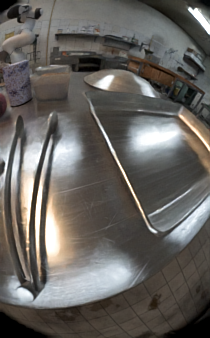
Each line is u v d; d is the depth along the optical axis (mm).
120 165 115
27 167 137
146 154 196
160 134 246
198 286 423
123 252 102
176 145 237
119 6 744
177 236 119
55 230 102
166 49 2019
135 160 182
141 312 317
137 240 112
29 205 89
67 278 71
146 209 137
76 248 96
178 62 2260
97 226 116
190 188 172
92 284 72
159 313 275
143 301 412
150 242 112
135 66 947
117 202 137
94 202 132
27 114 204
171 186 166
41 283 55
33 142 164
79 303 52
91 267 86
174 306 306
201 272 547
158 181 167
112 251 101
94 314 295
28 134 171
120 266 91
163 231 82
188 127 327
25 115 201
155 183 164
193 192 152
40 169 121
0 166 117
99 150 181
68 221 112
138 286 523
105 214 126
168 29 1343
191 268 605
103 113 247
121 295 460
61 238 99
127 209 134
